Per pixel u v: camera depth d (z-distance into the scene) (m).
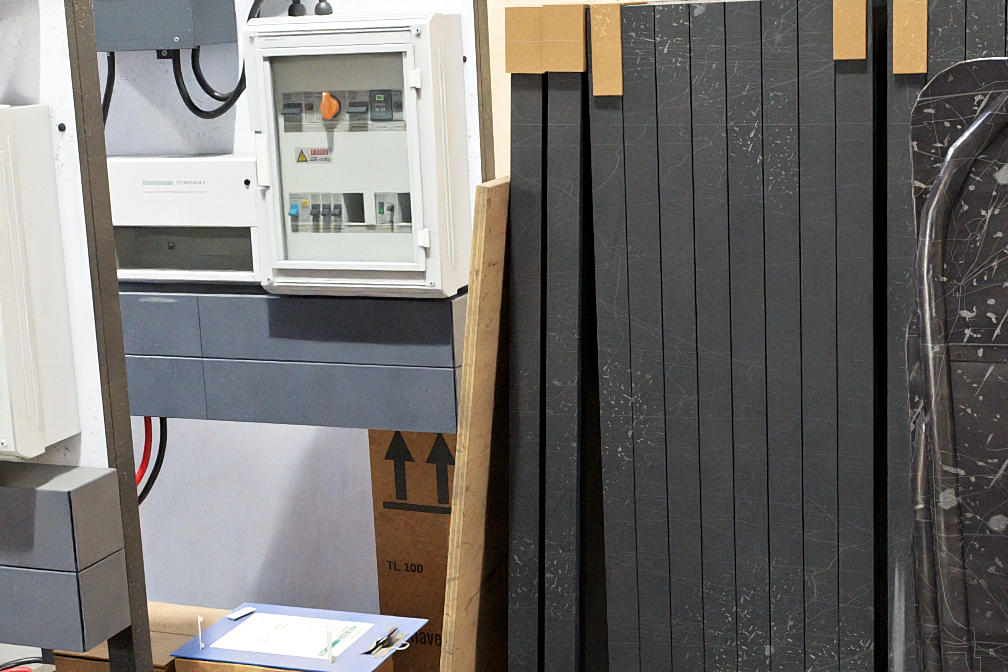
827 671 1.470
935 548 0.617
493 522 1.594
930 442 0.616
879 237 1.555
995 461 0.609
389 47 2.400
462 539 1.523
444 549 2.808
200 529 3.131
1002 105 0.606
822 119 1.376
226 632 2.655
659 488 1.494
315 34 2.445
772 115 1.391
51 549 2.015
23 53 2.006
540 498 1.543
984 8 1.309
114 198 2.673
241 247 2.692
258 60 2.480
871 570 1.437
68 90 1.993
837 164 1.379
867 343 1.400
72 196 2.021
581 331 1.496
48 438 2.025
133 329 2.705
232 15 2.615
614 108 1.439
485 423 1.530
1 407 1.957
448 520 2.794
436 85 2.409
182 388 2.693
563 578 1.542
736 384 1.448
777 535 1.462
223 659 2.546
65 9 1.974
